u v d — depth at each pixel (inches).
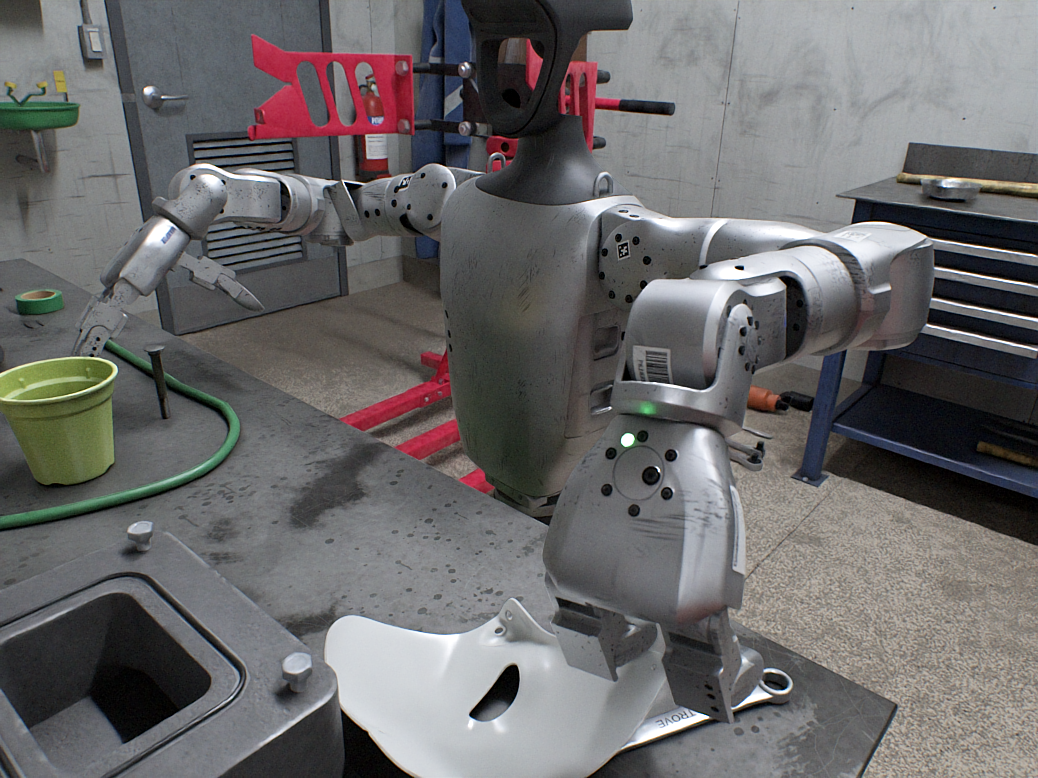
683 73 114.62
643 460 12.82
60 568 16.73
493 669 17.33
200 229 28.76
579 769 14.66
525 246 25.41
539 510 31.19
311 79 141.16
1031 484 82.10
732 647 12.62
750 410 114.83
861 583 77.74
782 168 109.01
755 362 13.59
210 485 25.16
